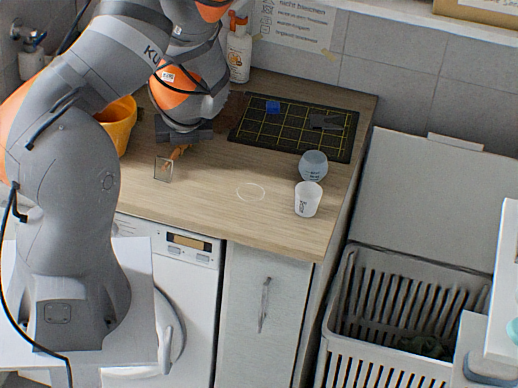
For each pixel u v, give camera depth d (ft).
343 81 7.564
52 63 4.673
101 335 5.212
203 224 6.176
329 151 6.875
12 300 5.256
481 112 7.327
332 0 5.715
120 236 6.708
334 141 6.977
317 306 6.892
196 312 7.032
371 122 7.629
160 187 6.442
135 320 5.390
